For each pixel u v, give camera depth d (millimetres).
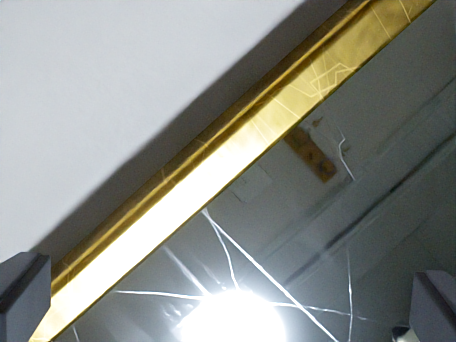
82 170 247
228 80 244
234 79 245
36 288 139
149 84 242
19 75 238
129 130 245
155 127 246
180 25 239
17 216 249
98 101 242
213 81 244
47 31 235
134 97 243
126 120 245
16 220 249
